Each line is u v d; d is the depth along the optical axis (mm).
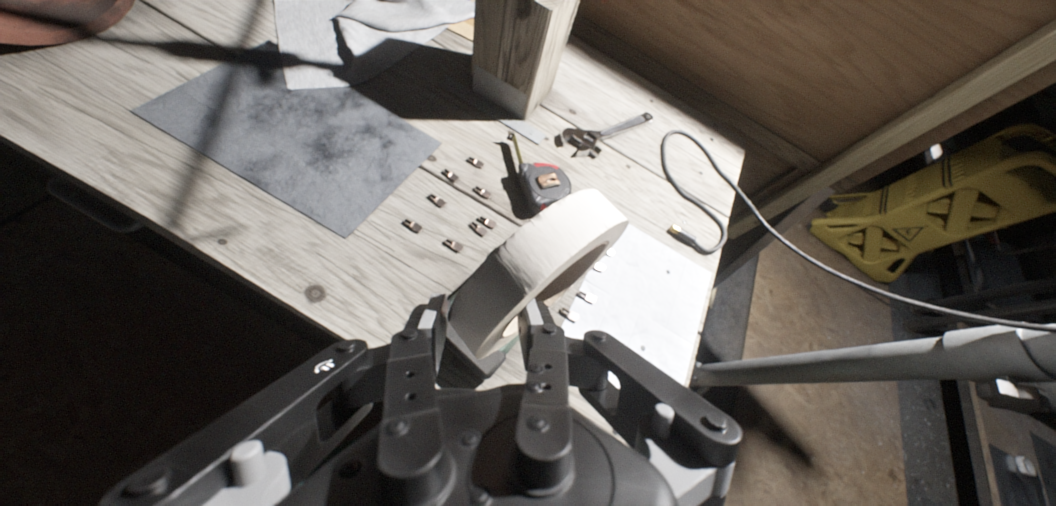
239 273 323
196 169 353
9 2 359
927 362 413
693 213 521
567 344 126
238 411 78
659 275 453
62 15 372
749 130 718
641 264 453
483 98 503
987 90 489
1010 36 457
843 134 641
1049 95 1690
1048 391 1286
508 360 354
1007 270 1793
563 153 502
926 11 474
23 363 837
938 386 1641
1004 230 1915
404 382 84
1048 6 425
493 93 489
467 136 468
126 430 835
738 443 80
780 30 564
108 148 339
